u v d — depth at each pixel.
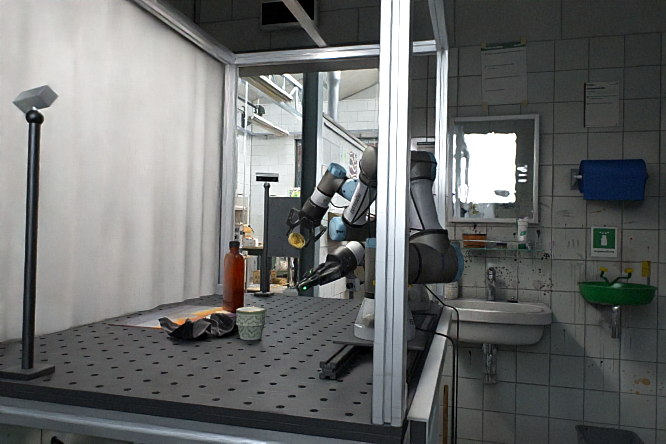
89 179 1.345
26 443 1.340
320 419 0.698
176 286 1.748
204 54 1.896
